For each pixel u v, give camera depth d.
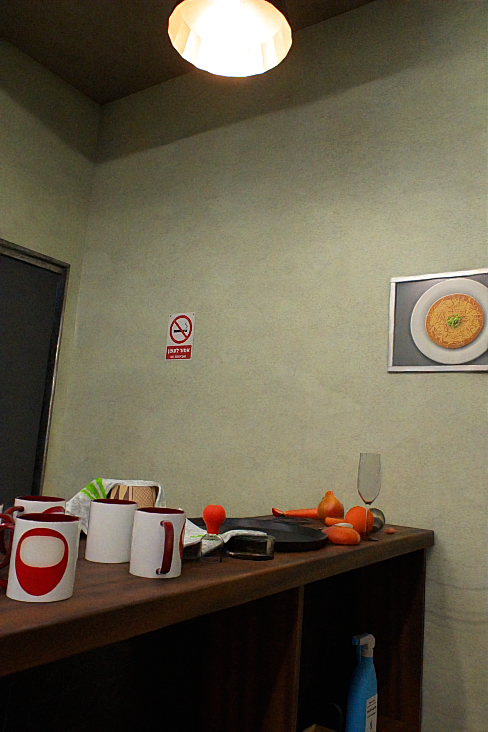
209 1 1.450
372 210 2.124
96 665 1.003
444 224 1.965
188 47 1.495
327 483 2.049
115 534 0.979
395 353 1.984
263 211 2.401
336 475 2.036
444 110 2.031
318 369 2.142
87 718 0.985
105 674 1.019
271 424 2.215
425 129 2.059
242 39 1.525
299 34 2.445
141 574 0.892
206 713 1.216
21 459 2.718
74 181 2.964
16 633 0.610
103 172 3.022
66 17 2.482
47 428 2.790
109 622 0.715
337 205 2.209
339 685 1.783
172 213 2.693
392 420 1.956
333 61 2.326
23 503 0.940
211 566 1.009
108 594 0.777
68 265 2.909
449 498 1.815
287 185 2.354
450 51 2.054
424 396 1.909
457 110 2.004
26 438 2.742
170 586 0.846
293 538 1.377
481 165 1.927
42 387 2.820
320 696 1.679
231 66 1.548
